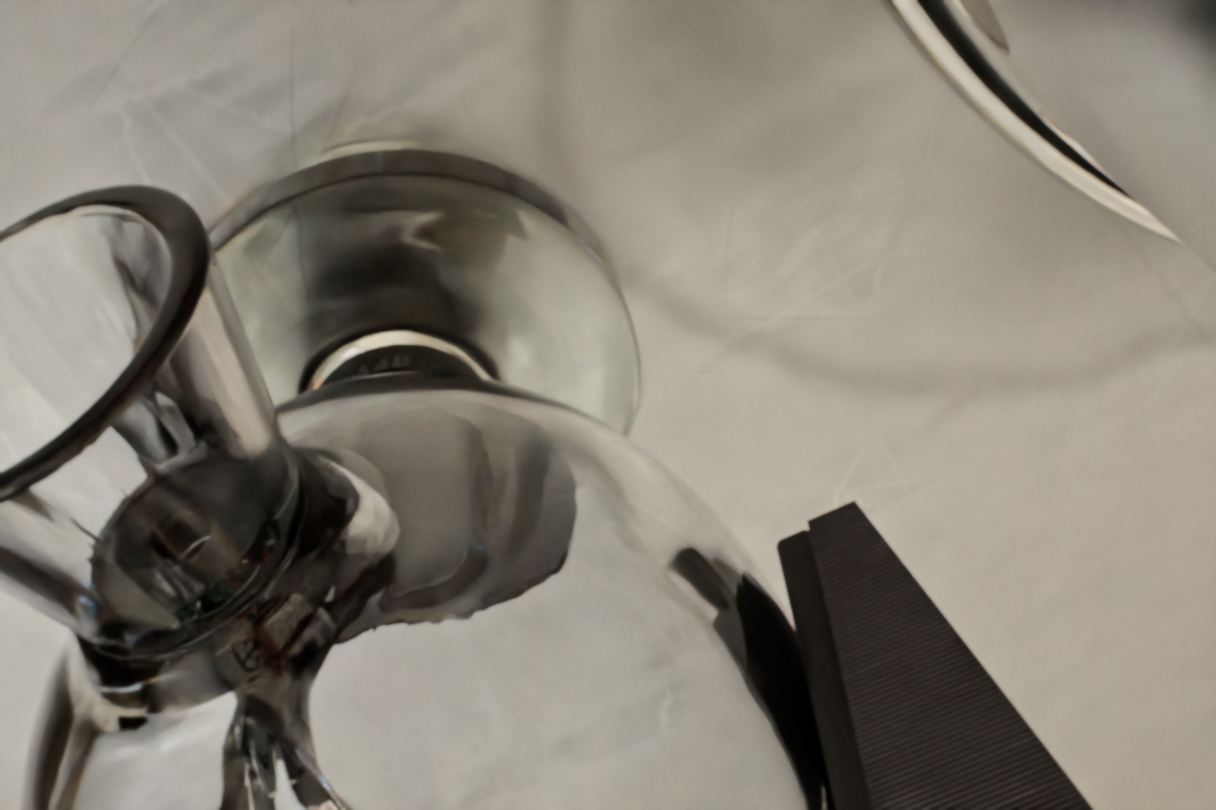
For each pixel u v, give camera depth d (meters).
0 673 0.156
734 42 0.137
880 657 0.090
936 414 0.154
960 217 0.146
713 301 0.147
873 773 0.084
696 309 0.147
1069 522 0.162
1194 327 0.153
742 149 0.141
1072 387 0.155
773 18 0.136
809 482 0.156
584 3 0.134
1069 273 0.149
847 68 0.139
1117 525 0.163
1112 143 0.108
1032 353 0.153
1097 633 0.168
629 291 0.146
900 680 0.088
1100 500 0.161
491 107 0.137
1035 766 0.080
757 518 0.157
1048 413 0.156
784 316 0.148
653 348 0.148
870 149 0.142
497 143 0.138
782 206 0.144
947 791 0.081
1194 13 0.081
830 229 0.145
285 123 0.135
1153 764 0.178
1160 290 0.151
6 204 0.136
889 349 0.151
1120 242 0.149
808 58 0.138
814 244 0.145
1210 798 0.181
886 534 0.160
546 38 0.135
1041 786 0.079
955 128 0.142
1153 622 0.169
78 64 0.131
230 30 0.131
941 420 0.155
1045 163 0.141
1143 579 0.166
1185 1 0.082
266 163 0.137
